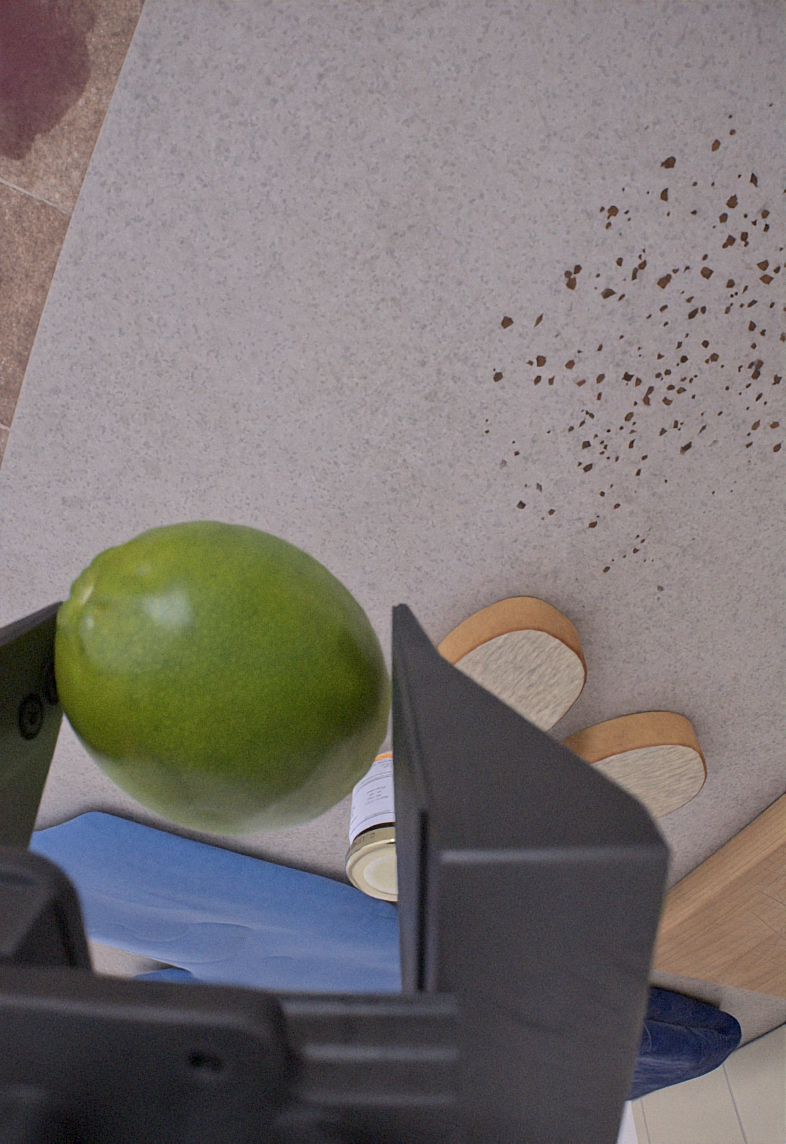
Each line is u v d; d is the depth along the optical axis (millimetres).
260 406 244
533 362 233
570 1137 67
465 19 180
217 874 369
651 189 202
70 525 272
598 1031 63
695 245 210
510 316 225
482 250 214
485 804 67
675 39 180
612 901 60
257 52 186
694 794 313
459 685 95
